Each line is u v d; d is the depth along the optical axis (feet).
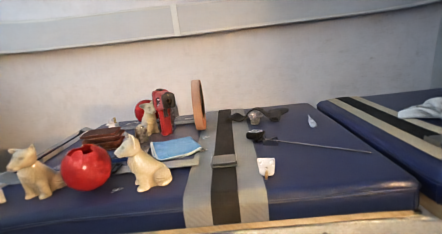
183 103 3.869
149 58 3.715
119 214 1.590
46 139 4.041
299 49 3.654
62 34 3.444
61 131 4.006
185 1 3.523
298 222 1.610
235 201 1.549
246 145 2.263
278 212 1.573
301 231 1.679
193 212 1.566
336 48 3.644
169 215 1.589
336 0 3.291
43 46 3.486
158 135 2.850
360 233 1.676
